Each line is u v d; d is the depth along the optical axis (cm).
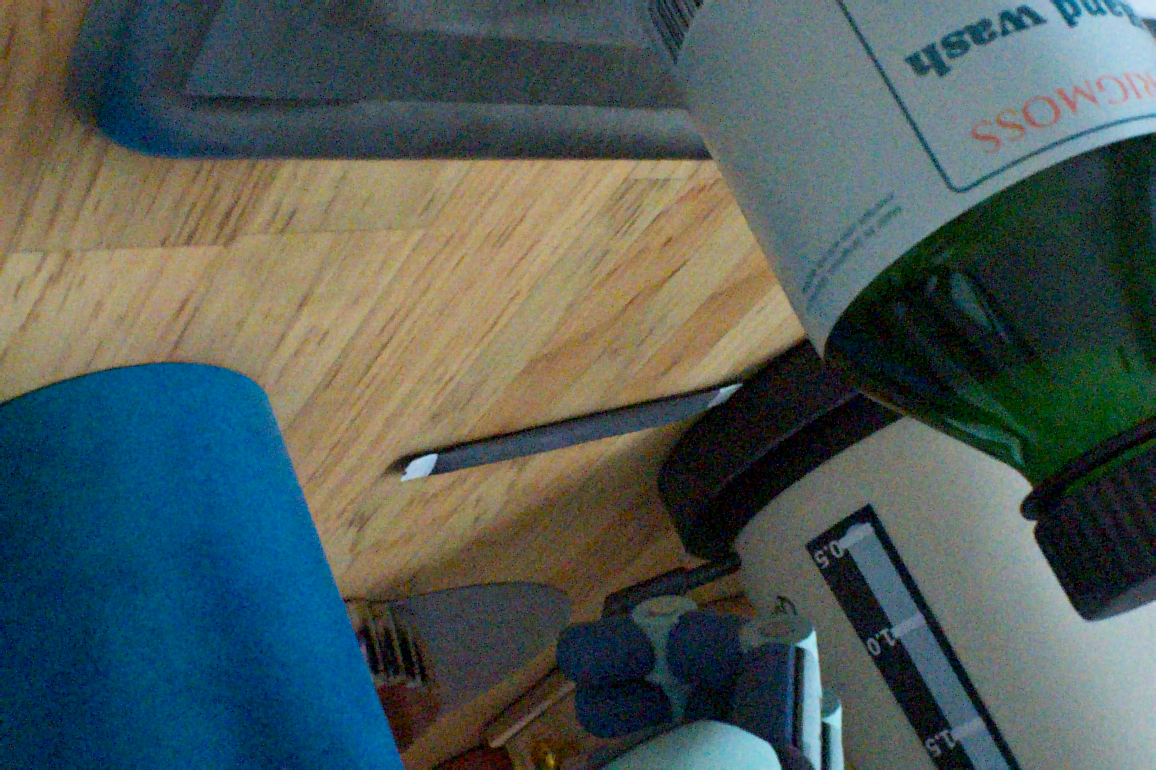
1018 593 43.5
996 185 18.9
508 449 42.6
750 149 21.4
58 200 25.5
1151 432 18.9
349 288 32.1
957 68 19.4
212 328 31.3
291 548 31.3
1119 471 18.9
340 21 24.0
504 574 55.0
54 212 25.8
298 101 25.3
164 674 28.3
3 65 22.2
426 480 43.7
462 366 37.8
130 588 29.0
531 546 53.3
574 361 40.3
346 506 43.0
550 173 31.2
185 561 29.5
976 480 44.4
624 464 49.5
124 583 29.0
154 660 28.4
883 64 19.8
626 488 51.8
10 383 30.1
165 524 29.7
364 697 30.8
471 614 57.7
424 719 57.4
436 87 26.5
